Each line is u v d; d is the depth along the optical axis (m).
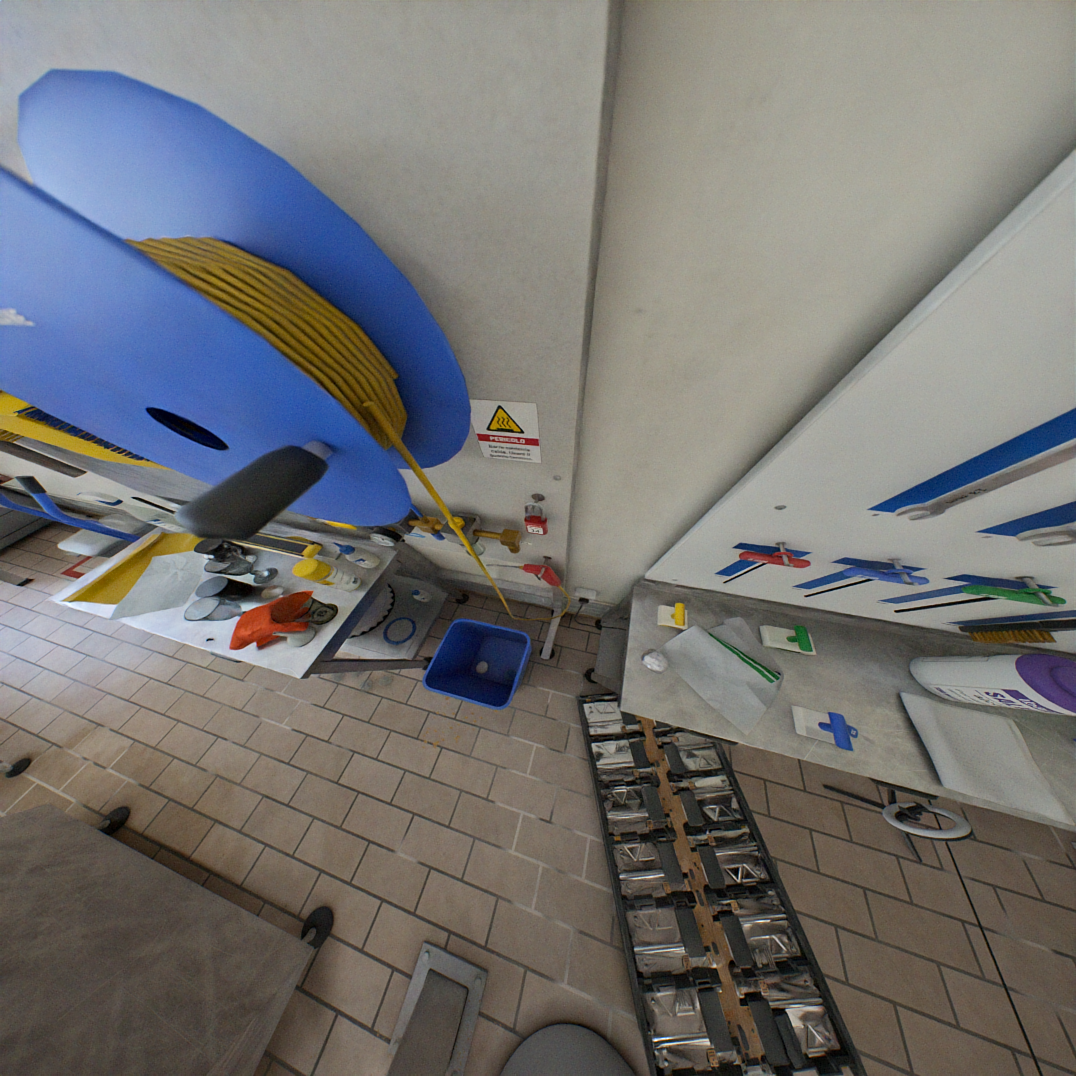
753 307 0.200
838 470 0.275
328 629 0.781
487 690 1.138
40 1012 0.589
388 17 0.114
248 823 1.093
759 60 0.123
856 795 1.030
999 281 0.146
